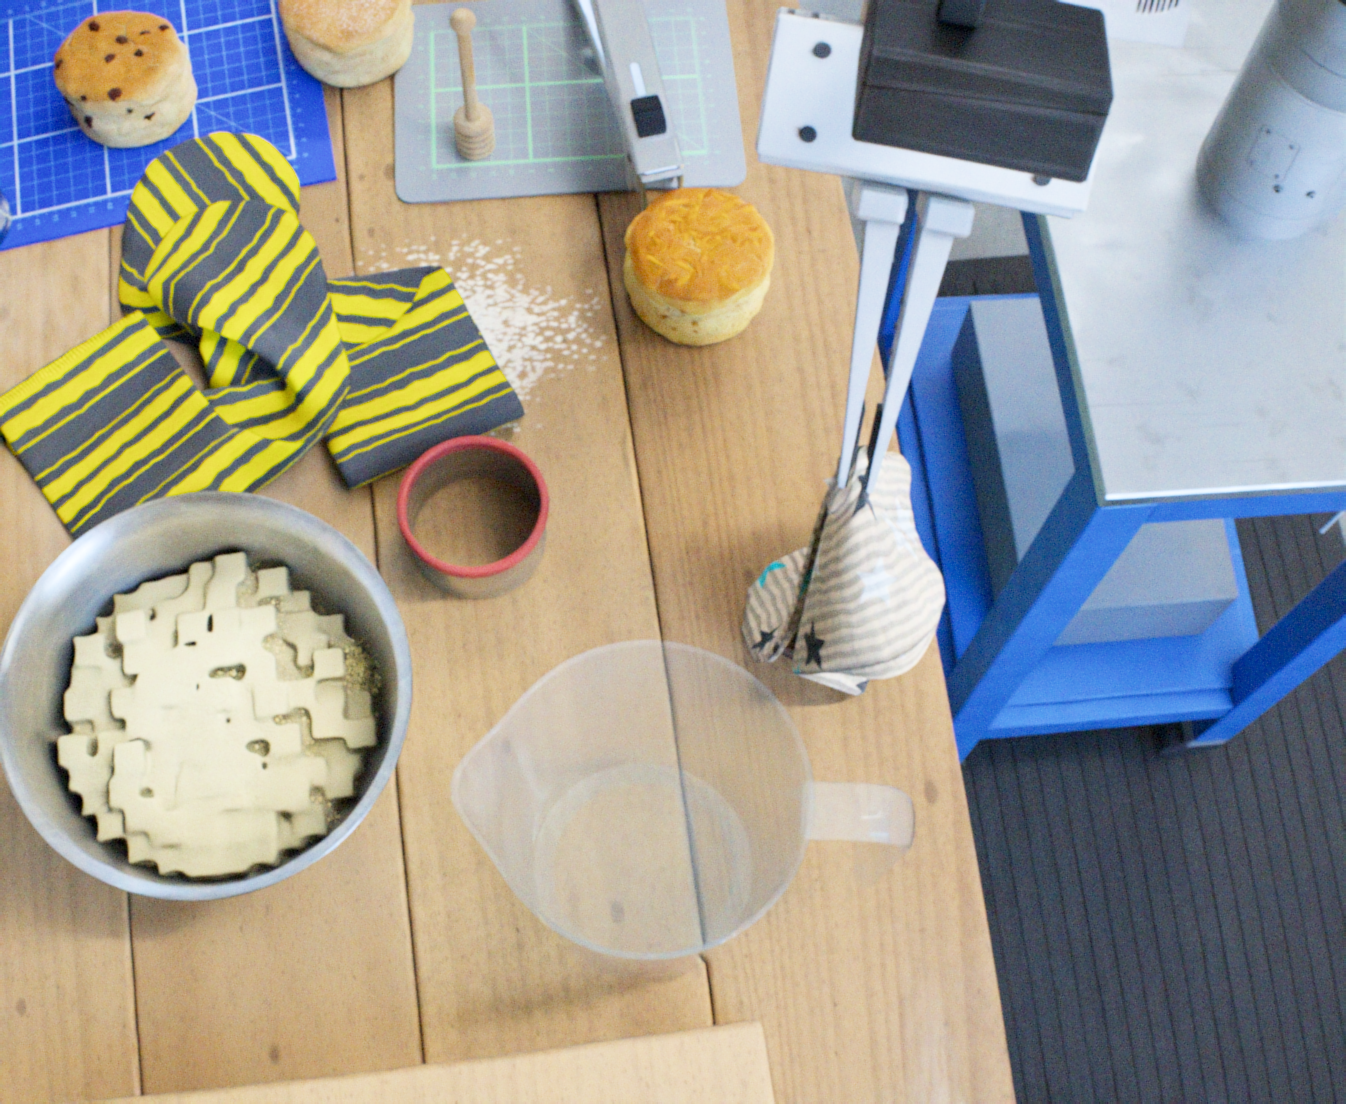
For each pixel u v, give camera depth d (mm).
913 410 1572
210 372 826
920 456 1558
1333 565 1734
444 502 816
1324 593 1263
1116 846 1655
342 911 760
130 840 726
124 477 814
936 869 756
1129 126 1048
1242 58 1063
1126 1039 1599
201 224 861
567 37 892
